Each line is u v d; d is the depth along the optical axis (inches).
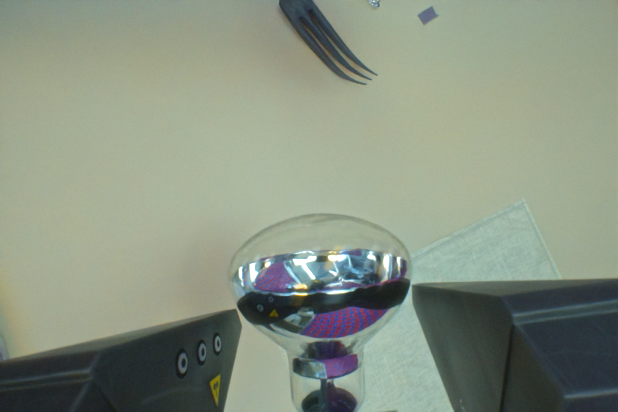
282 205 15.61
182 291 14.13
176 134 14.96
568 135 20.18
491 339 2.91
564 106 20.43
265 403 14.26
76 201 13.68
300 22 16.55
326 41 16.87
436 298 4.50
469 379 3.64
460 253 17.36
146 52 15.15
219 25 16.12
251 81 16.10
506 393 2.81
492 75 19.49
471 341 3.41
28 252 13.05
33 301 12.87
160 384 3.47
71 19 14.61
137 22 15.24
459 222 17.64
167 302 13.94
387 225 16.68
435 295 4.53
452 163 18.05
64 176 13.70
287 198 15.71
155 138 14.73
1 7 14.03
